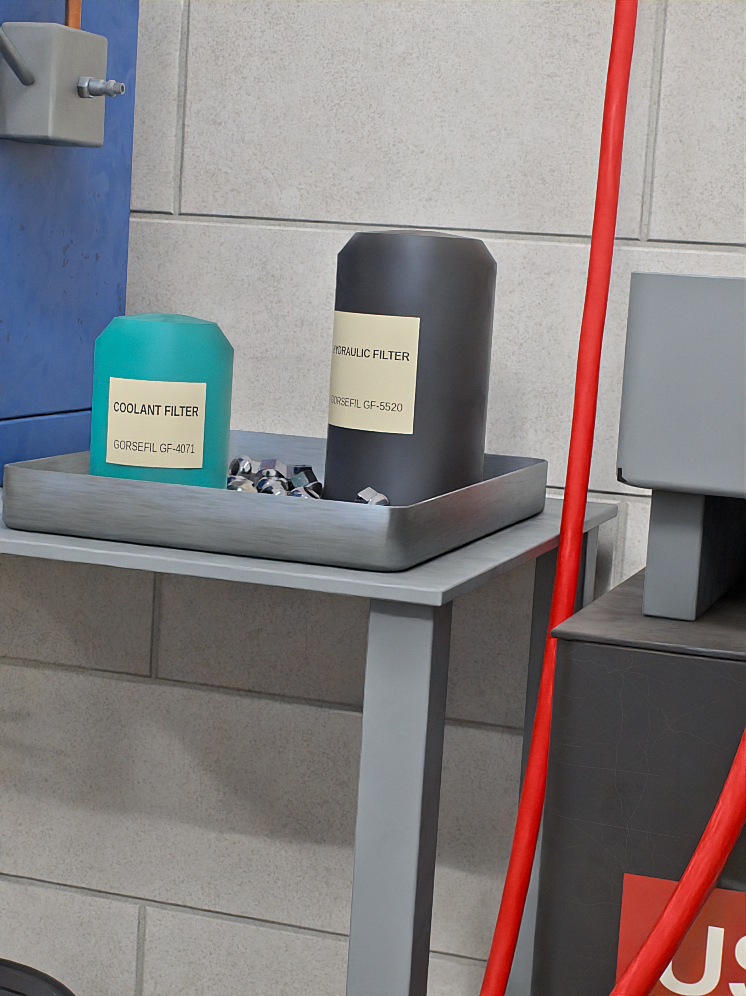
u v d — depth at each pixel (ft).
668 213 5.038
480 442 4.536
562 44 5.085
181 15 5.425
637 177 5.055
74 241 4.892
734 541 3.910
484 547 4.180
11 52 4.325
